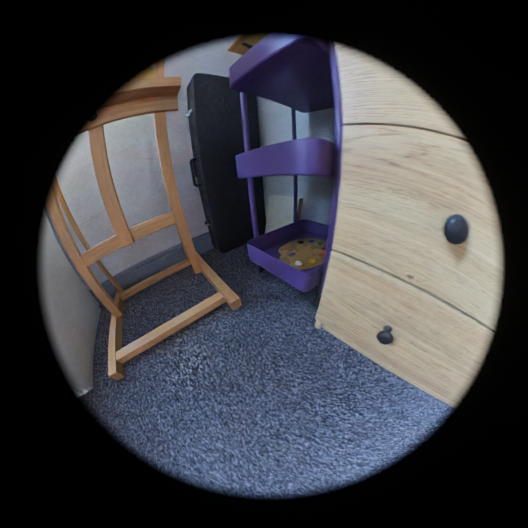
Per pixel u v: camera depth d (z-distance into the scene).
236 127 0.547
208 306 0.479
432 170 0.083
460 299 0.097
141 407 0.196
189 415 0.218
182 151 0.547
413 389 0.200
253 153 0.304
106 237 0.448
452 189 0.073
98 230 0.404
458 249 0.089
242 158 0.340
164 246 0.707
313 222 0.718
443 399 0.124
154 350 0.356
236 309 0.512
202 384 0.291
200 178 0.615
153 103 0.191
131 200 0.483
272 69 0.159
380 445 0.120
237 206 0.786
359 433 0.162
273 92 0.270
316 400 0.256
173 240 0.734
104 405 0.147
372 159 0.132
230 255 0.841
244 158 0.334
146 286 0.609
